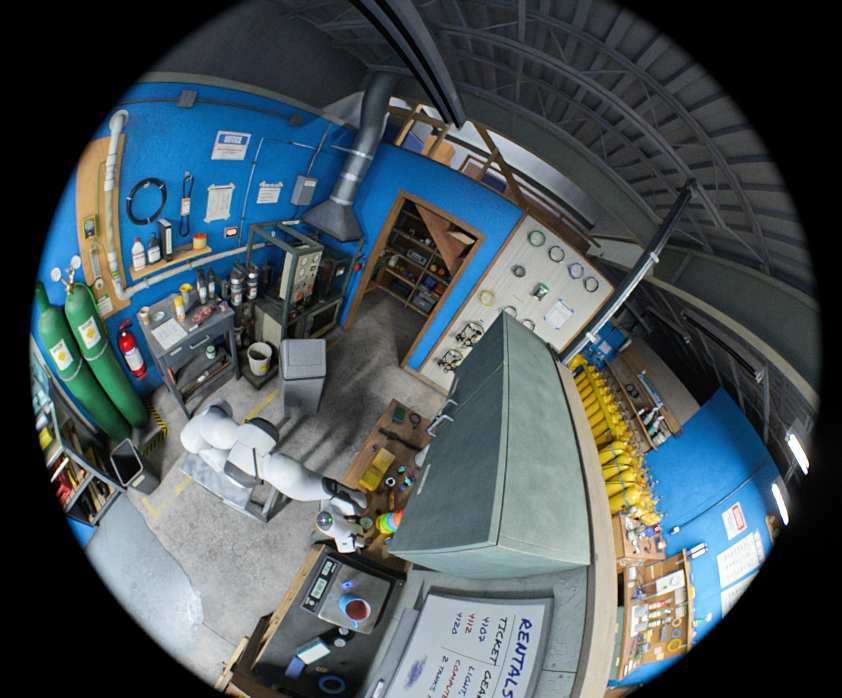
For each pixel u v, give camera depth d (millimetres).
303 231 2252
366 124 1351
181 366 1309
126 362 711
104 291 411
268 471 460
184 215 830
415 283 4224
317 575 566
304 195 1766
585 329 845
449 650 261
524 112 830
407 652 316
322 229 1963
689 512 1041
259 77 547
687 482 1315
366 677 245
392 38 262
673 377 2344
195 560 584
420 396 2969
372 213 2269
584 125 833
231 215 1245
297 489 501
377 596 576
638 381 2853
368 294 4182
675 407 2089
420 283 4519
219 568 668
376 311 3898
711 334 981
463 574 439
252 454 454
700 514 875
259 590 724
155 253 689
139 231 534
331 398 2296
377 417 2421
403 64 896
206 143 614
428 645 312
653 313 2610
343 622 430
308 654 242
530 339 939
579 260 1888
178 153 479
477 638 260
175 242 877
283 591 816
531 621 224
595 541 286
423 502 523
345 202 1879
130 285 631
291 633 314
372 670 279
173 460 959
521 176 3218
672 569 719
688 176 339
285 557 1029
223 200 1078
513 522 280
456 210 2033
